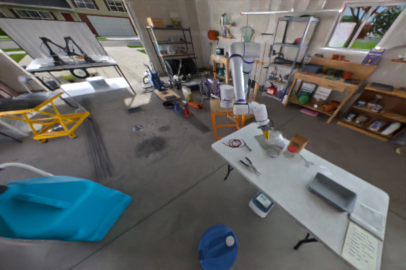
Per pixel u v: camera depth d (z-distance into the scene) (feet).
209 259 2.587
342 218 2.274
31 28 8.280
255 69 12.332
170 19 12.797
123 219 4.025
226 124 8.298
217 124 8.252
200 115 9.008
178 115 8.882
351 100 8.615
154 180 5.083
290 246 3.696
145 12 11.413
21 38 8.273
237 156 3.281
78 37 9.644
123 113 8.769
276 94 11.871
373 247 1.962
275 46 10.175
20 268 3.144
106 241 3.602
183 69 14.606
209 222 4.065
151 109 9.351
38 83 9.886
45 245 3.483
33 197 2.567
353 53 7.392
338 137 7.761
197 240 3.708
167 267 3.267
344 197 2.561
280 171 2.985
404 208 4.671
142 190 4.755
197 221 4.072
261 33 10.141
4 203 2.461
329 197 2.547
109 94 10.992
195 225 3.987
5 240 2.686
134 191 4.714
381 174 5.792
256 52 3.347
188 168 5.585
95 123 7.765
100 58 10.128
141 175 5.226
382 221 2.223
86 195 3.102
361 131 8.215
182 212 4.250
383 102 7.354
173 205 4.404
